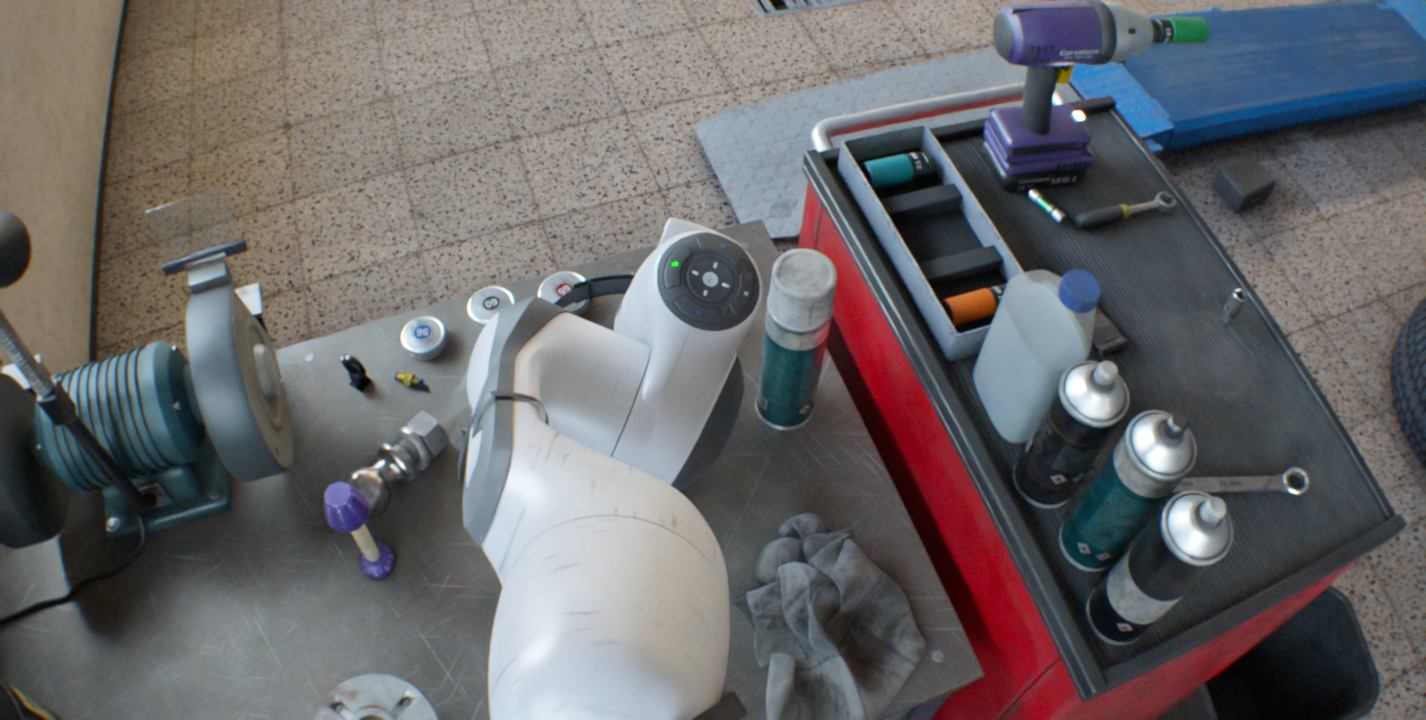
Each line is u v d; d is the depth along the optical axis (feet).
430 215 8.226
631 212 8.312
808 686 3.424
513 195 8.371
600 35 9.552
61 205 7.028
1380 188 9.126
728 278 2.266
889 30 9.791
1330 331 8.029
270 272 7.854
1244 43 9.522
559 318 2.327
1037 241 4.008
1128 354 3.730
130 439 3.177
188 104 8.967
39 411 3.088
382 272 7.889
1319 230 8.697
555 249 8.072
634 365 2.313
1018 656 3.475
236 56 9.362
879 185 3.997
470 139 8.720
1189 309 3.863
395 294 7.776
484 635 3.479
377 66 9.254
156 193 8.314
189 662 3.324
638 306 2.357
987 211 4.083
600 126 8.849
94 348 7.241
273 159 8.553
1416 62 9.808
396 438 3.885
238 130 8.759
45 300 6.373
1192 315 3.848
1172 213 4.147
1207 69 9.191
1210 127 8.841
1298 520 3.361
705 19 9.743
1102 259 3.976
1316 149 9.347
